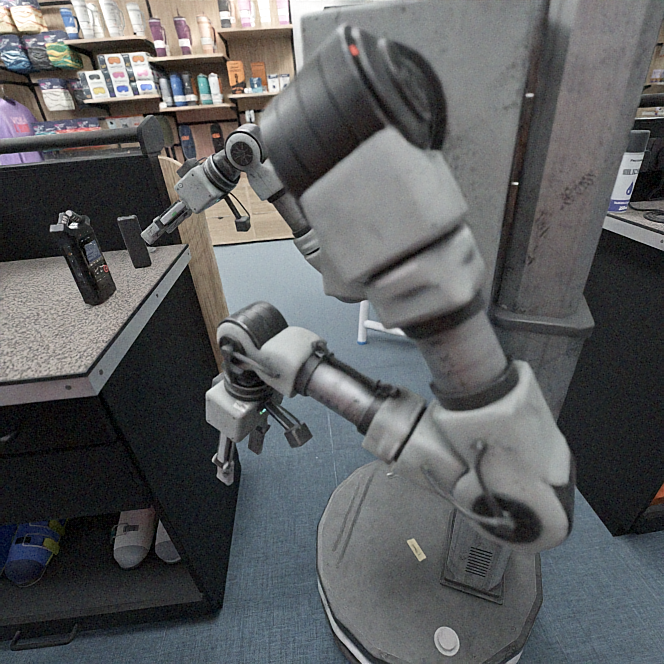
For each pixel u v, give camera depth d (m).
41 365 0.490
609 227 0.951
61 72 3.272
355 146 0.230
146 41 2.992
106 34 3.175
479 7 0.269
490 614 0.739
